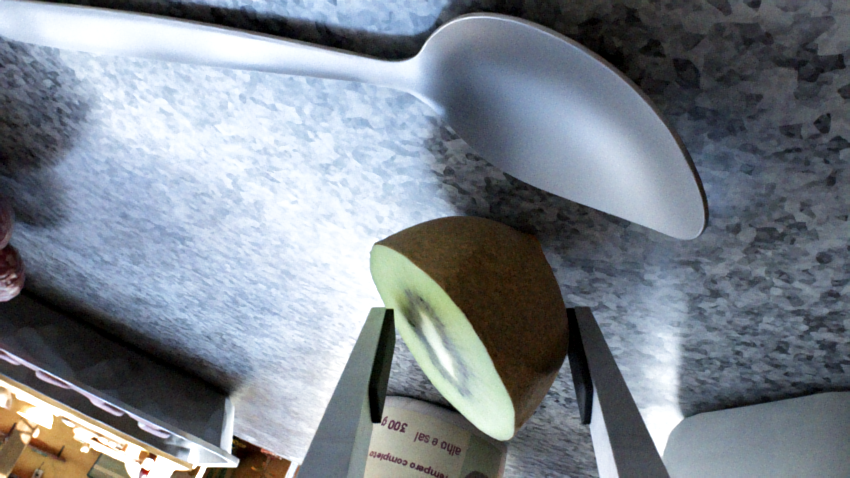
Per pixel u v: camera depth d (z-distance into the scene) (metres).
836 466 0.167
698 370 0.206
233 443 7.236
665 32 0.108
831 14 0.094
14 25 0.167
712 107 0.117
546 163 0.134
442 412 0.329
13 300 0.433
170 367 0.476
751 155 0.124
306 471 0.120
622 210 0.125
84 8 0.149
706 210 0.101
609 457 0.124
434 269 0.141
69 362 0.433
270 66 0.145
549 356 0.149
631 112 0.108
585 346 0.153
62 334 0.440
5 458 4.862
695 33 0.106
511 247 0.150
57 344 0.434
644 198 0.119
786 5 0.096
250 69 0.148
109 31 0.155
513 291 0.144
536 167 0.136
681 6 0.103
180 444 0.615
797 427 0.185
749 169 0.127
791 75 0.106
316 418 0.466
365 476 0.316
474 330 0.138
